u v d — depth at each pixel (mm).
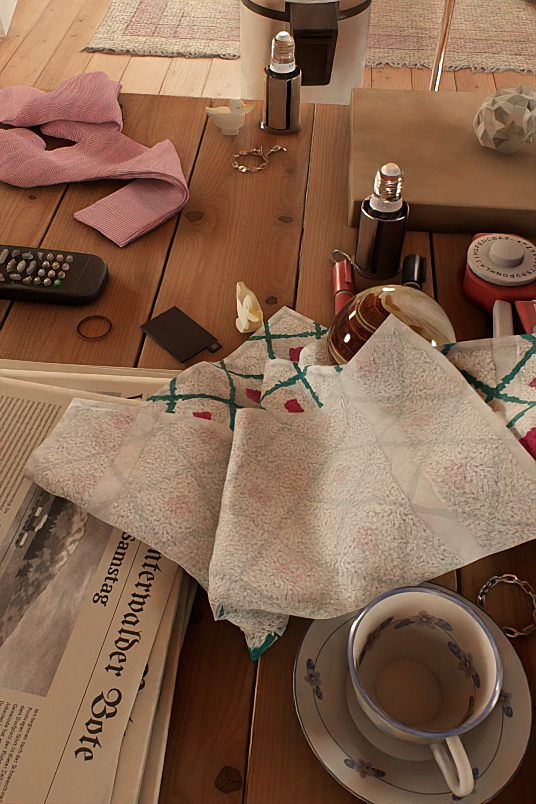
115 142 855
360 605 454
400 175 655
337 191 820
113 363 647
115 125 872
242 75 1796
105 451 538
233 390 595
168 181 790
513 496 427
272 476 529
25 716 426
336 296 687
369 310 538
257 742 444
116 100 886
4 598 473
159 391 581
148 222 767
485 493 431
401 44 2759
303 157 865
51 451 533
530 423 433
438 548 444
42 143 868
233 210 796
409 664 466
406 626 462
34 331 673
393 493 456
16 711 427
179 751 441
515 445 428
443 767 409
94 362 648
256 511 500
